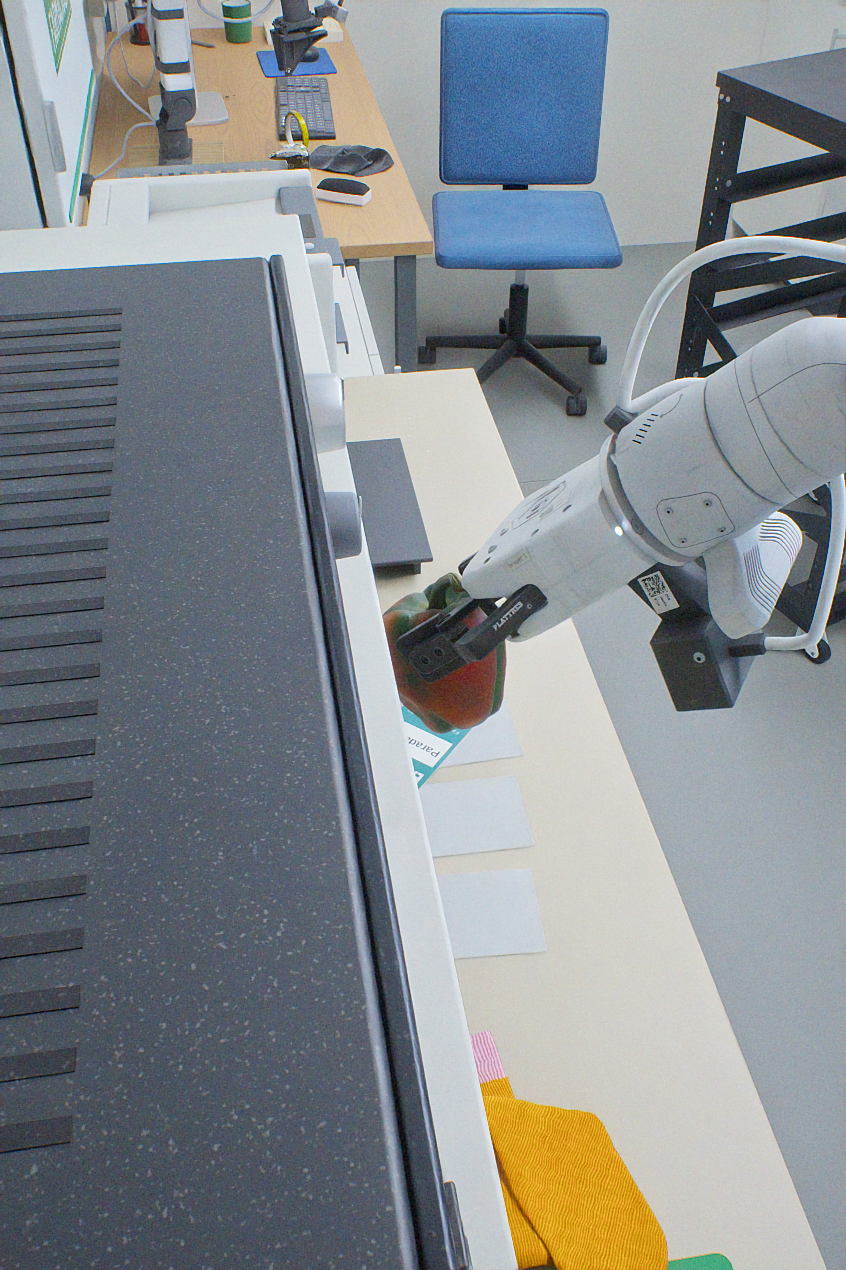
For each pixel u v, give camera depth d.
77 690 0.309
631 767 2.295
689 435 0.542
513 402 3.324
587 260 2.976
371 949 0.253
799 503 2.964
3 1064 0.230
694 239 4.152
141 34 3.320
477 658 0.602
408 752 0.431
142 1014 0.239
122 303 0.475
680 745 2.340
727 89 2.162
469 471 1.440
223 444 0.398
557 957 0.929
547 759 1.086
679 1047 0.872
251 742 0.295
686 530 0.562
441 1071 0.338
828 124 1.993
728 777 2.277
